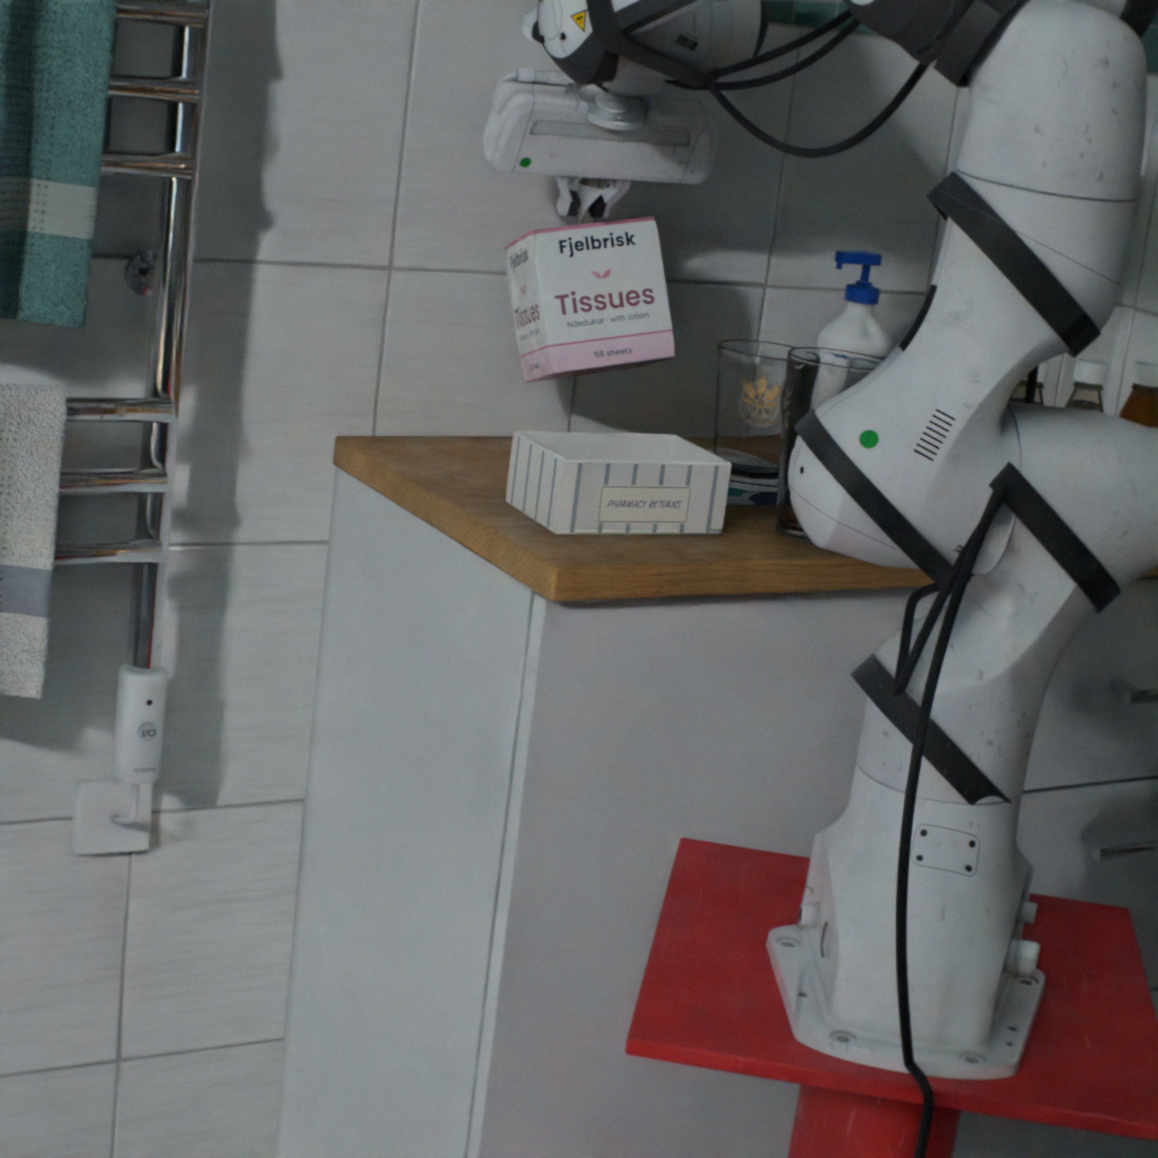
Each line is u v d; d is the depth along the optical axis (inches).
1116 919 61.61
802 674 69.48
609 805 67.15
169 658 75.78
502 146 71.06
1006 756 53.43
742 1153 74.26
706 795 68.93
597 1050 69.72
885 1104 55.48
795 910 59.65
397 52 73.62
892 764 53.81
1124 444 52.32
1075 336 50.36
